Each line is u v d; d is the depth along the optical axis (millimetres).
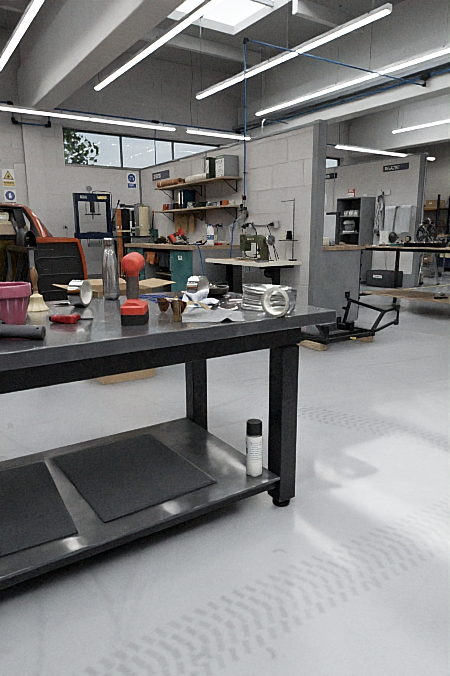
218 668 1187
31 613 1363
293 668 1186
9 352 1161
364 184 9850
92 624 1323
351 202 10177
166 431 2257
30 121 8427
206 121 10344
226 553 1613
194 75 10011
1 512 1602
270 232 5349
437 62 6625
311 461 2256
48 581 1487
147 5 4240
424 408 2923
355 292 5318
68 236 9184
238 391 3254
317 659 1211
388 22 7441
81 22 5430
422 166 8723
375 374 3624
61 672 1179
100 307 1848
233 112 10666
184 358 1521
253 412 2873
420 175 8778
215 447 2087
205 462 1951
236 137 9809
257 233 5545
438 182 13347
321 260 4875
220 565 1555
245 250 5204
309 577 1499
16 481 1800
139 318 1478
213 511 1856
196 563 1565
